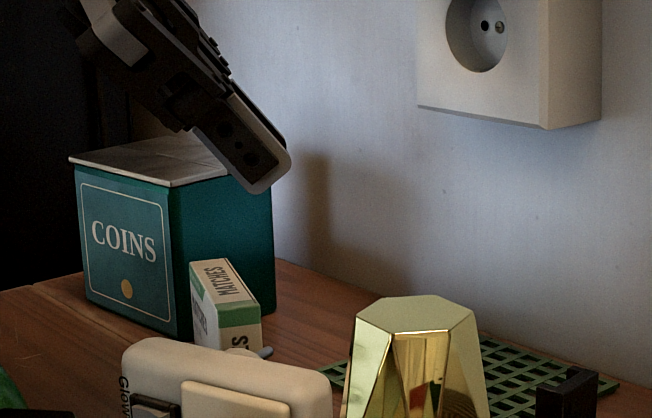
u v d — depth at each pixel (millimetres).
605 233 520
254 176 440
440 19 521
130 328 620
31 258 788
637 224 504
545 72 480
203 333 539
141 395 443
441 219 609
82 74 787
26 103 764
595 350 538
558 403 355
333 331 606
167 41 383
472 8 527
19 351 589
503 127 560
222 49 747
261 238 619
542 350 567
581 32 489
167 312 597
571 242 538
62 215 798
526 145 550
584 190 526
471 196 588
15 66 753
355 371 267
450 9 519
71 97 785
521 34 484
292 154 706
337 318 625
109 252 629
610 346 530
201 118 425
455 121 587
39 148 777
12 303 665
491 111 507
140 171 593
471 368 263
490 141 569
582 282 537
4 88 751
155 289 601
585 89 498
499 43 518
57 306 658
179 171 589
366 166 651
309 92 681
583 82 496
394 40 612
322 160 683
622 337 523
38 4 755
